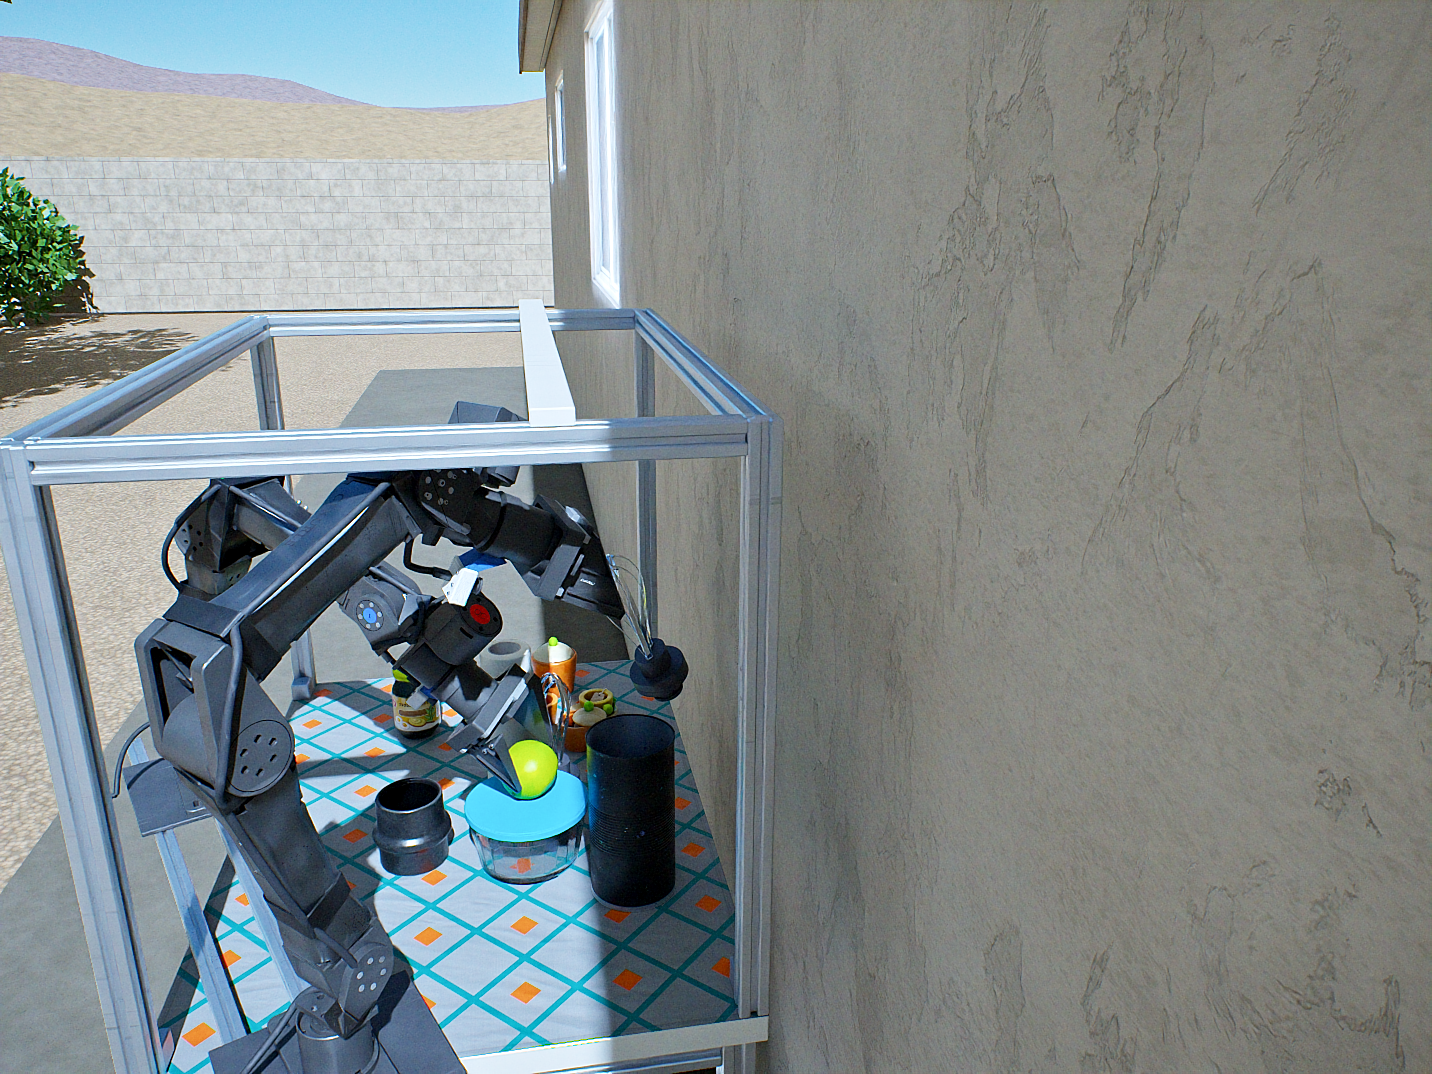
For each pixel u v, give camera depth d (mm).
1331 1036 422
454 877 1253
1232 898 479
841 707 1084
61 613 806
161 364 1119
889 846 955
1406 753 378
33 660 808
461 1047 1006
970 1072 794
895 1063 970
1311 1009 433
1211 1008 499
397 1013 1012
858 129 938
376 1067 937
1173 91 491
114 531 4916
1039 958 672
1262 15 431
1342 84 392
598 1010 1052
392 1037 983
